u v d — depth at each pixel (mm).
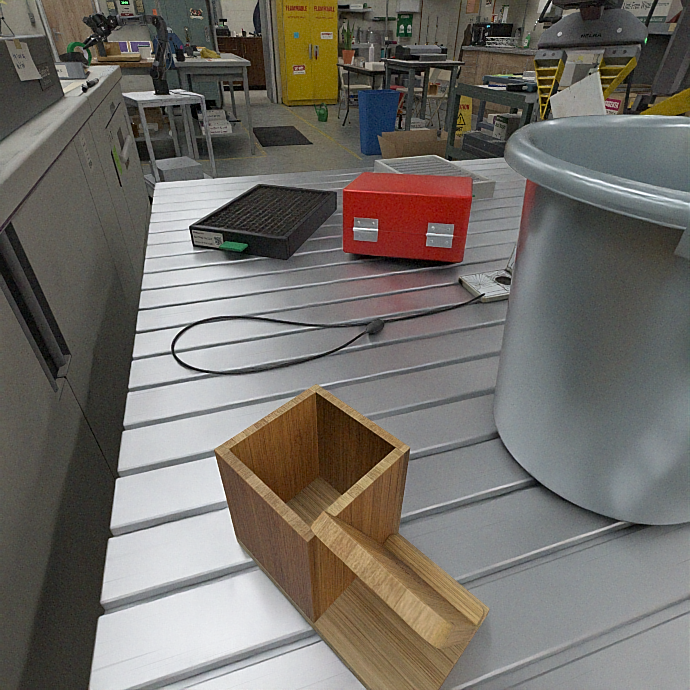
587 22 596
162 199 1027
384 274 729
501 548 346
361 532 277
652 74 1965
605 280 260
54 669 439
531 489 390
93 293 841
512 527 360
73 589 515
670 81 820
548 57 632
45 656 427
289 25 6931
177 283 694
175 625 299
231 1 10085
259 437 301
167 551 341
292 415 319
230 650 288
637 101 867
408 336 581
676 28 798
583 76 2189
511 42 6692
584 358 295
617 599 315
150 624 300
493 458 418
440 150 3438
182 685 282
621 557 341
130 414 461
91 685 272
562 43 617
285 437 324
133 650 287
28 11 6240
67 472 562
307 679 275
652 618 317
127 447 425
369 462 317
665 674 279
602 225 249
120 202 1328
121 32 6686
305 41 7120
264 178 1176
